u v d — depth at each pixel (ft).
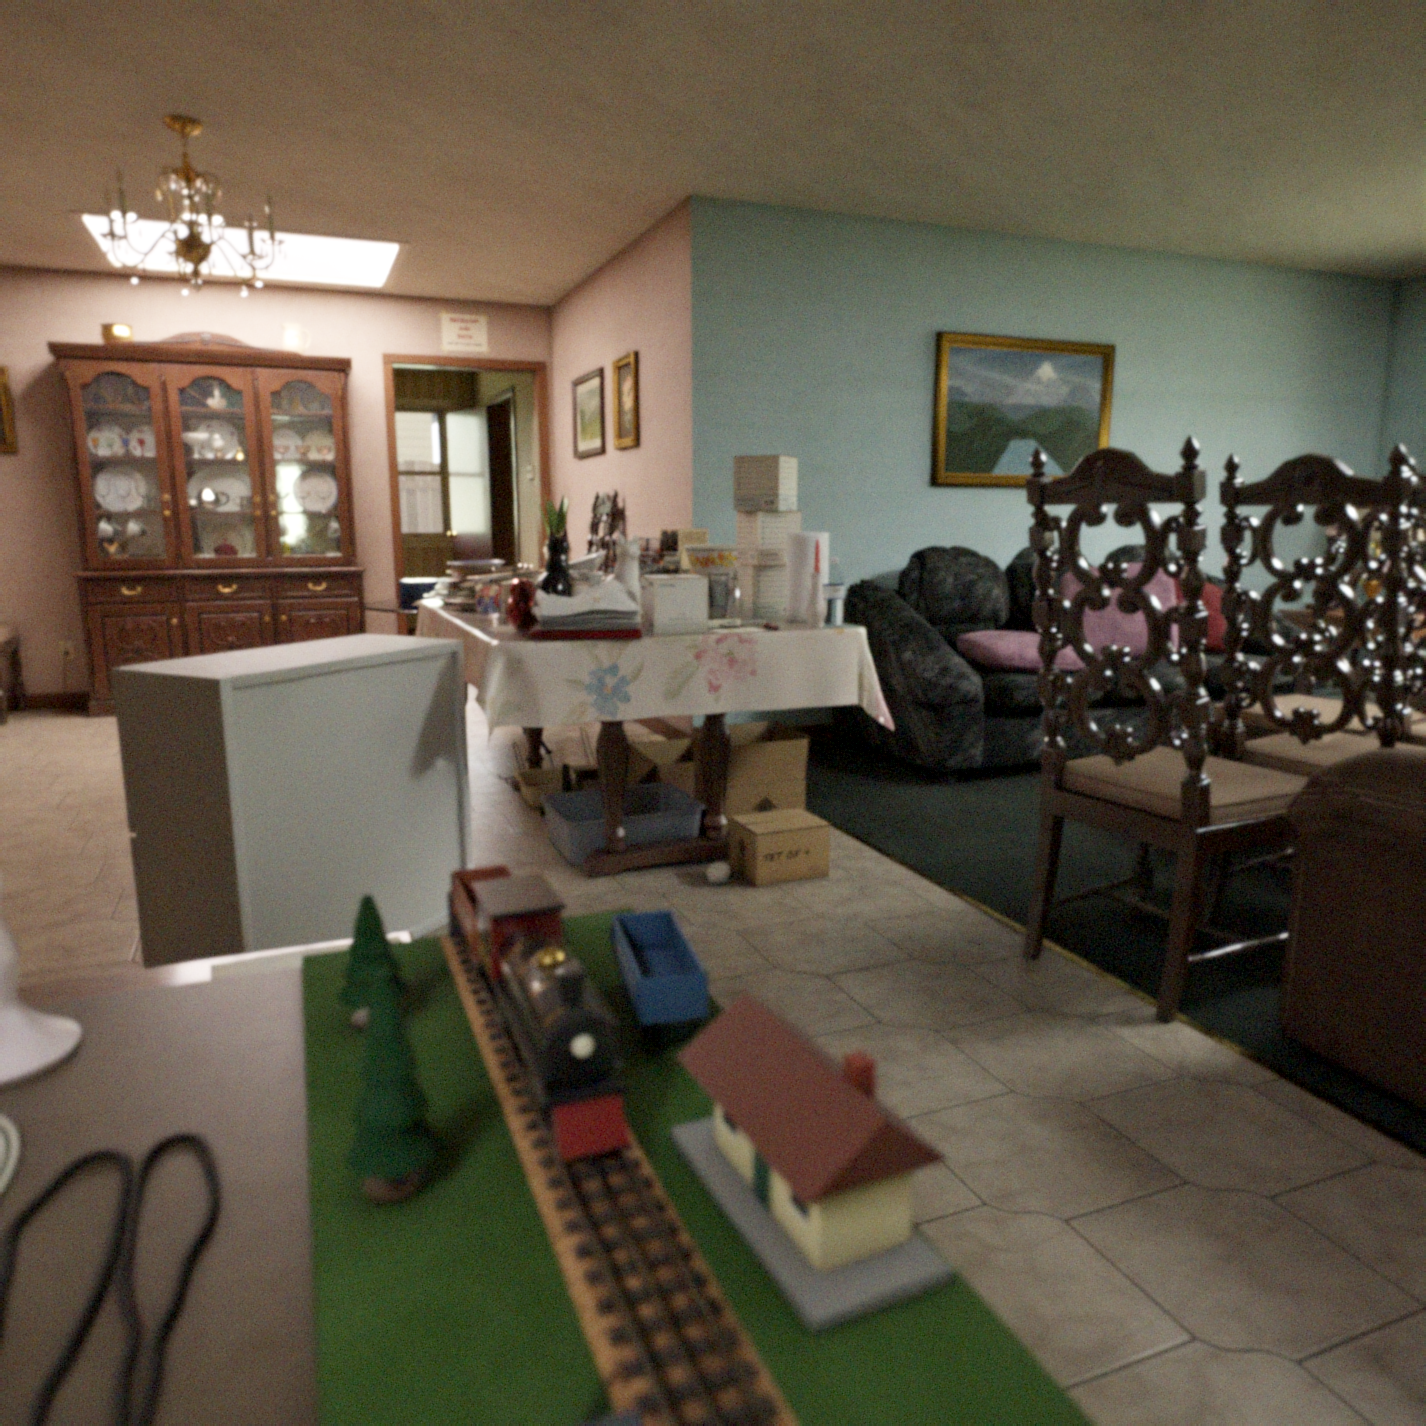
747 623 10.421
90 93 11.059
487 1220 1.830
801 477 15.883
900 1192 1.708
